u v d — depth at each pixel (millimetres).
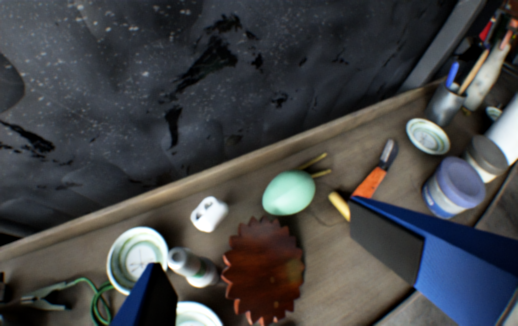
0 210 250
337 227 262
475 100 337
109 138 249
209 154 379
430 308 660
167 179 404
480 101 329
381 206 57
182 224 299
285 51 241
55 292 235
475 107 346
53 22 117
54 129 197
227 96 274
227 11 172
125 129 249
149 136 279
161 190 302
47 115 179
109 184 330
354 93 395
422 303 689
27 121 171
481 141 231
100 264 267
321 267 232
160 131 280
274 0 176
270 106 329
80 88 175
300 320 196
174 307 59
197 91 246
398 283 197
